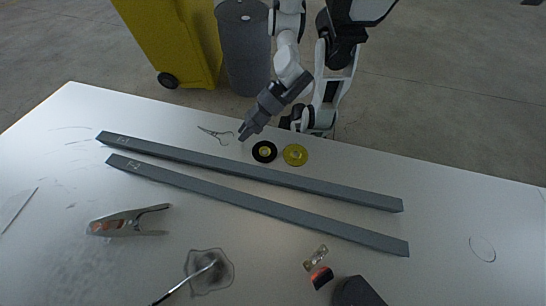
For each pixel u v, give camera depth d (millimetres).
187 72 1768
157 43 1513
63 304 420
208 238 504
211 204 552
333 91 853
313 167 633
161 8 1279
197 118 723
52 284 438
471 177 640
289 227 528
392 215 559
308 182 561
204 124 709
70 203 535
